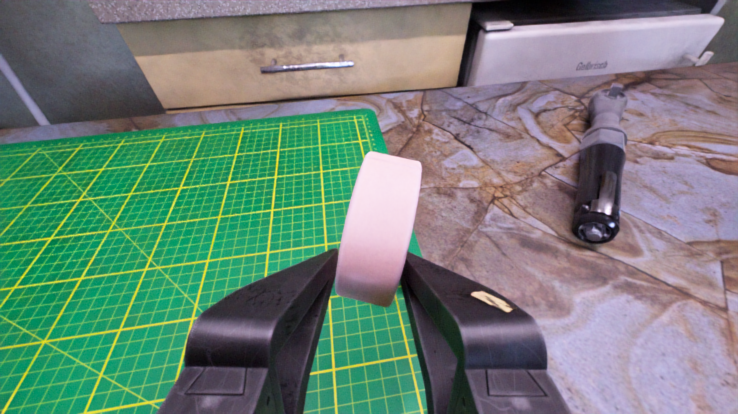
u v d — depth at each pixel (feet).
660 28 1.823
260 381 0.209
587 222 0.781
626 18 1.937
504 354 0.218
